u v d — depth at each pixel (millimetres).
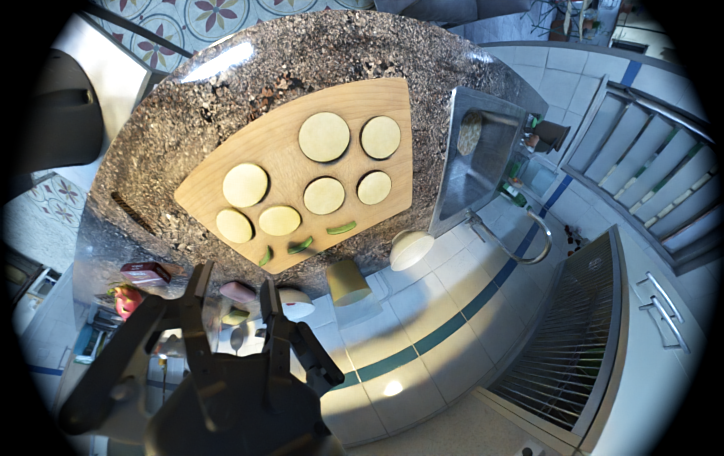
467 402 161
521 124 249
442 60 100
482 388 174
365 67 99
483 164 499
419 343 341
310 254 265
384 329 392
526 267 368
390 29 64
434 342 331
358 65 95
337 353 358
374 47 81
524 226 484
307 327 94
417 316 398
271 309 84
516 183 490
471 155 523
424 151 226
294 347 84
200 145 79
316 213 193
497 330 284
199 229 136
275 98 93
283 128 108
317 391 54
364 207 239
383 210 264
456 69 112
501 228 517
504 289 358
